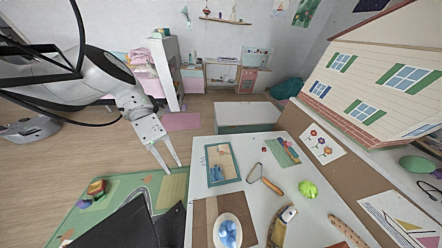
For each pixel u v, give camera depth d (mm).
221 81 2302
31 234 676
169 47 1382
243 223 391
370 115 416
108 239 313
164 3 1549
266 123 1056
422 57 310
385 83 378
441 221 285
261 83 2384
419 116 320
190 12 1657
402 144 462
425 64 307
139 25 1662
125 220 346
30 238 664
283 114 855
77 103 235
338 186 512
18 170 935
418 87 319
